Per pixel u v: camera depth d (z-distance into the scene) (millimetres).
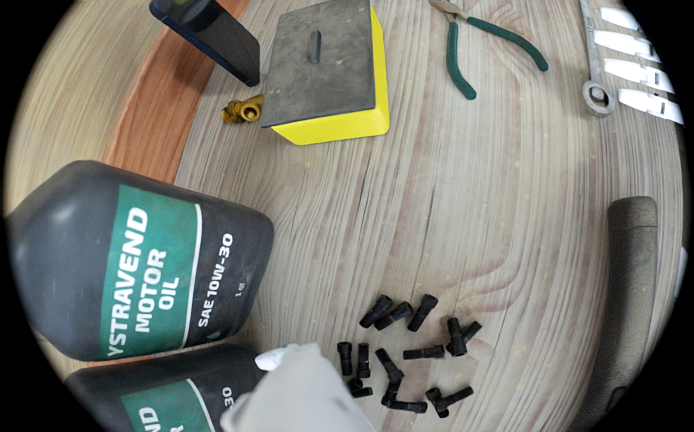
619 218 130
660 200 137
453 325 173
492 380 162
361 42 188
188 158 293
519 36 193
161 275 138
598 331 141
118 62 210
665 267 126
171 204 140
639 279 109
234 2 303
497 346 167
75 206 89
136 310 125
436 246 196
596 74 166
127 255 116
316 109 187
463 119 206
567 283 159
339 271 215
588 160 168
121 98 227
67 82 163
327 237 223
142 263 125
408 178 212
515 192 184
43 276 77
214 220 171
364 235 214
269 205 245
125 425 83
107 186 104
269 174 251
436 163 207
